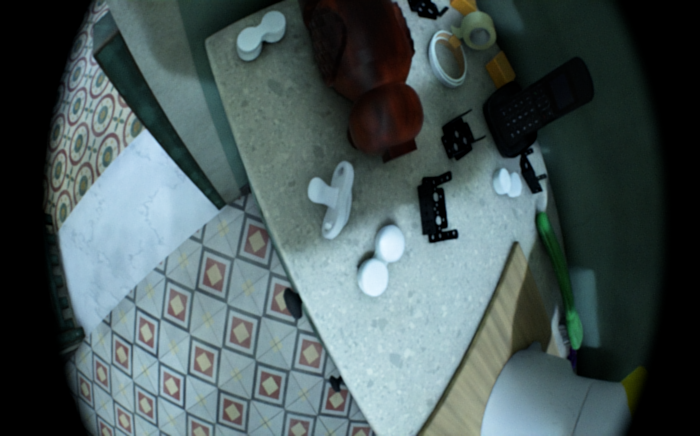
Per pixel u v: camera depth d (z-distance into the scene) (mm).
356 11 182
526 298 318
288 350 918
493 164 324
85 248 610
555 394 203
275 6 238
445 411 254
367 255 248
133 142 746
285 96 234
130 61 161
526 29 310
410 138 211
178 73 238
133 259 722
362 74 190
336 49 182
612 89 206
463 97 316
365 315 242
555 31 262
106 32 114
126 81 175
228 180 687
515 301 308
